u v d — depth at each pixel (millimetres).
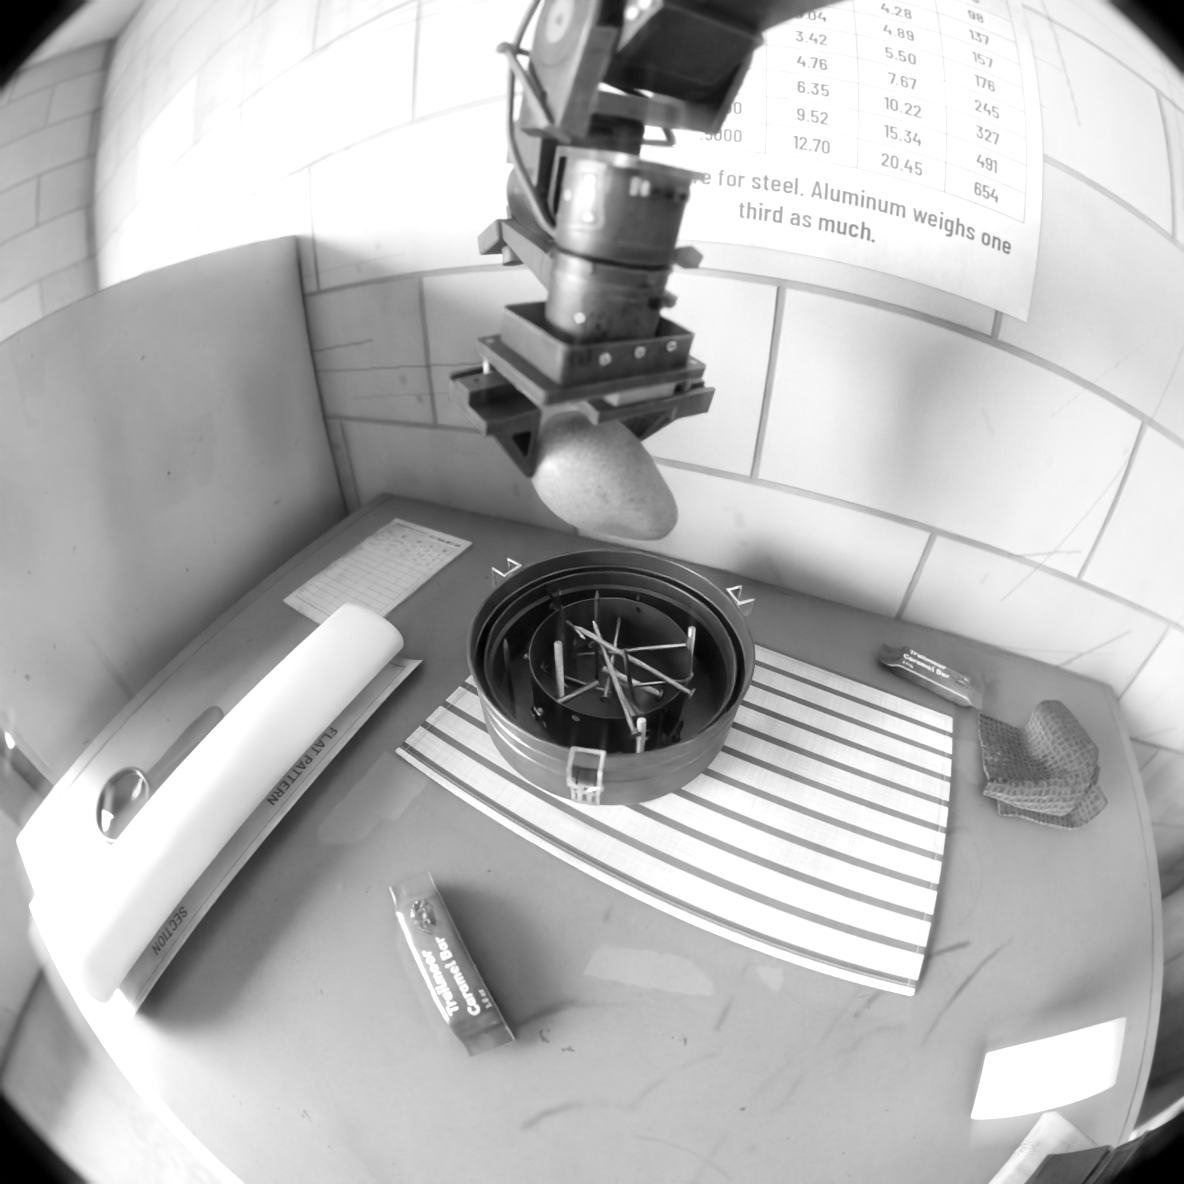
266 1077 143
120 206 533
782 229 326
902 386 365
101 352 298
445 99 326
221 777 271
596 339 207
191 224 522
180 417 437
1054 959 179
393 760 356
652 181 148
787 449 450
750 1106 161
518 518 643
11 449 220
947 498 401
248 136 387
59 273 573
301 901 254
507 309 215
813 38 188
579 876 292
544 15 97
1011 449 342
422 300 498
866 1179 95
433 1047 191
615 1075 185
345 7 227
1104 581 345
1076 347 253
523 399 239
